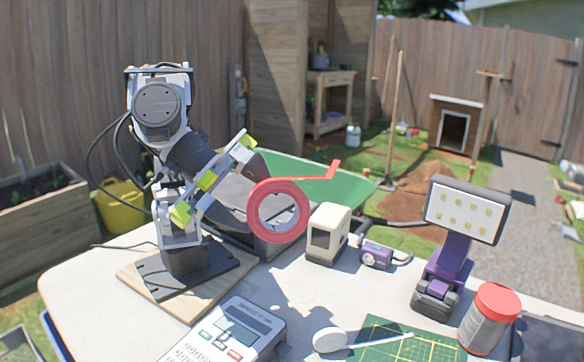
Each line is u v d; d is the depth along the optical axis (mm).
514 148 3974
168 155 379
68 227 1628
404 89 4854
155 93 318
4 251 1296
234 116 3389
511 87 3749
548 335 396
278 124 3369
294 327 472
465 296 526
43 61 1767
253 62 3307
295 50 2946
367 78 4402
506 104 3868
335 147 3830
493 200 388
